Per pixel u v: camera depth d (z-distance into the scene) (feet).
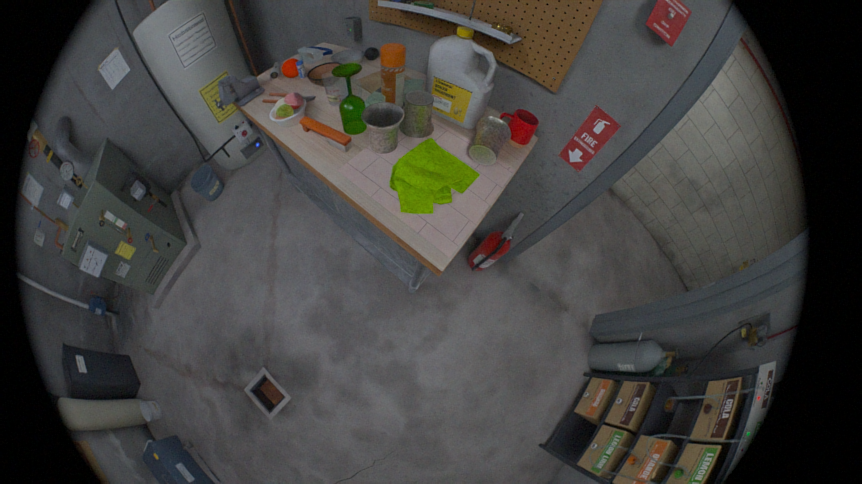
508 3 1.203
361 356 3.849
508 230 3.312
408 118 1.900
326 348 3.846
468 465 2.997
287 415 3.198
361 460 2.969
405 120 1.951
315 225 4.779
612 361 3.123
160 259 3.368
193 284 3.953
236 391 3.203
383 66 1.575
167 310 3.555
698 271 3.966
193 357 3.277
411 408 3.512
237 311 3.896
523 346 4.051
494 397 3.632
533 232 3.445
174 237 3.591
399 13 1.887
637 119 1.219
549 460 2.907
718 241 2.783
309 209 4.917
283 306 4.067
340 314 4.121
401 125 2.042
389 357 3.880
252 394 3.265
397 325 4.123
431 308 4.285
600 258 4.926
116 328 2.749
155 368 2.813
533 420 3.392
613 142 1.583
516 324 4.227
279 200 4.962
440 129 2.109
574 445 2.784
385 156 1.929
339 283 4.349
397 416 3.431
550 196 2.727
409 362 3.866
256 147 5.104
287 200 4.973
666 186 4.058
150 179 3.813
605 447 1.739
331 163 1.881
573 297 4.488
